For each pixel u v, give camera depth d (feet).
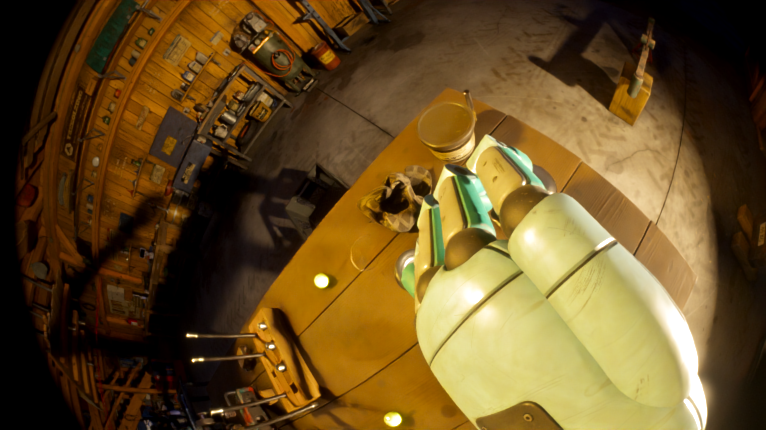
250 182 7.633
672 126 2.055
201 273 8.192
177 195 6.619
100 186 3.410
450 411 0.761
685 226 1.692
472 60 4.750
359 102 5.984
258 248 6.040
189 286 8.973
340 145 5.675
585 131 3.107
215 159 8.381
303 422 1.016
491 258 0.185
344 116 6.057
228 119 6.665
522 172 0.197
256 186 7.251
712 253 1.134
